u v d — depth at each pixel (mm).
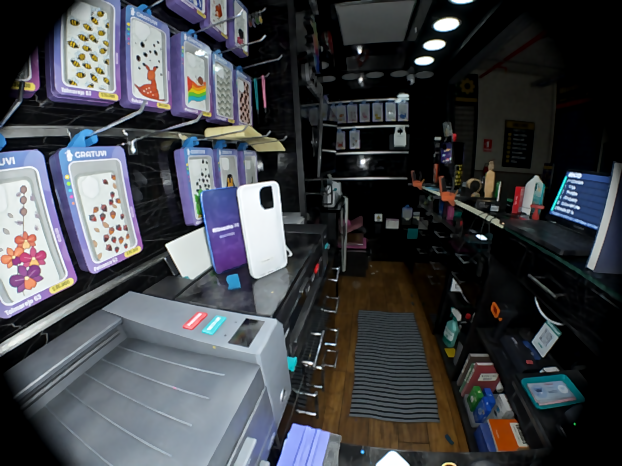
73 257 300
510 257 649
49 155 250
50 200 228
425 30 1142
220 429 148
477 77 2613
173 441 136
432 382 1130
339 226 1786
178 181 523
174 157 503
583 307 339
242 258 446
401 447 829
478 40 1079
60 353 188
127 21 287
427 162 2254
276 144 813
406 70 1840
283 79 840
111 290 371
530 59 1956
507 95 2562
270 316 294
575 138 2079
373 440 882
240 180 788
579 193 525
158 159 470
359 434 919
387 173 2409
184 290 371
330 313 945
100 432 138
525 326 837
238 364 214
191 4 416
